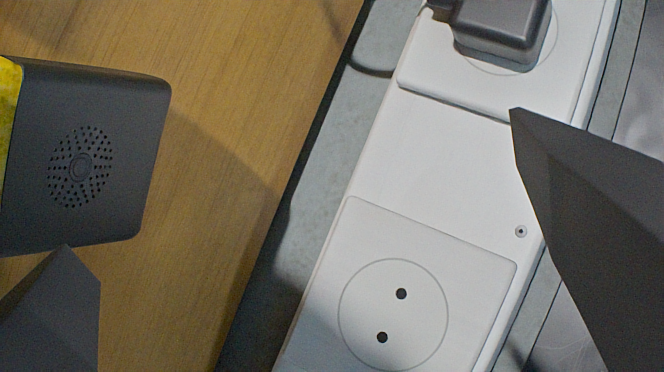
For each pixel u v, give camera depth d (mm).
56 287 74
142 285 264
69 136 170
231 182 300
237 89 276
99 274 235
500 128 251
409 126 268
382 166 270
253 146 306
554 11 239
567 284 64
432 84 257
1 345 60
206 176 279
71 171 175
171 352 304
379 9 365
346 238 261
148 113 198
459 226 252
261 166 320
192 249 290
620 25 303
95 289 84
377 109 355
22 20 158
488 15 226
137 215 212
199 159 270
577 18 234
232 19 252
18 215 160
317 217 360
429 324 241
